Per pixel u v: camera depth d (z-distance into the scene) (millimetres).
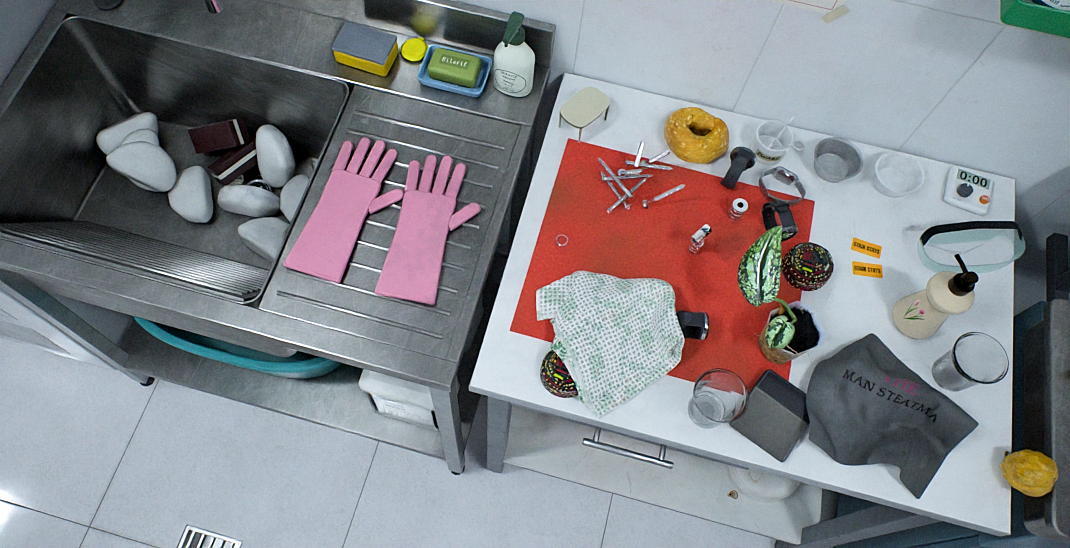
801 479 1188
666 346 1212
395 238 1287
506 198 1333
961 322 1285
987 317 1289
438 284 1269
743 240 1331
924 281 1313
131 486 1996
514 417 1901
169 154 1693
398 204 1330
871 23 1185
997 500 1171
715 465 1867
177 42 1451
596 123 1423
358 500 1997
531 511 1997
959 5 1116
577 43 1395
